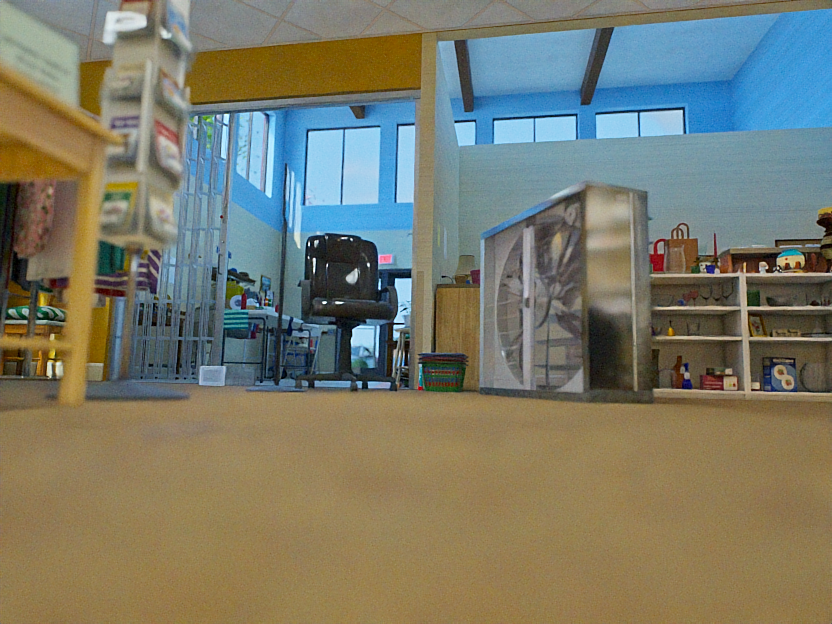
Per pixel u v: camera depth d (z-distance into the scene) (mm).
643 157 6063
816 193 5714
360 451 640
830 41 6581
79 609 201
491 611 207
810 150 5774
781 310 3364
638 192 2409
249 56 4546
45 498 372
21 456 548
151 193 1795
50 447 615
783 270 3512
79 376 1341
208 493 399
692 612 211
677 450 717
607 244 2314
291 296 10406
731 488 464
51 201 2170
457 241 6222
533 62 9107
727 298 3557
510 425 1048
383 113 10531
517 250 3057
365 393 2793
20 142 1452
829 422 1346
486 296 3181
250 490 413
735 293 3434
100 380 4410
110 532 298
